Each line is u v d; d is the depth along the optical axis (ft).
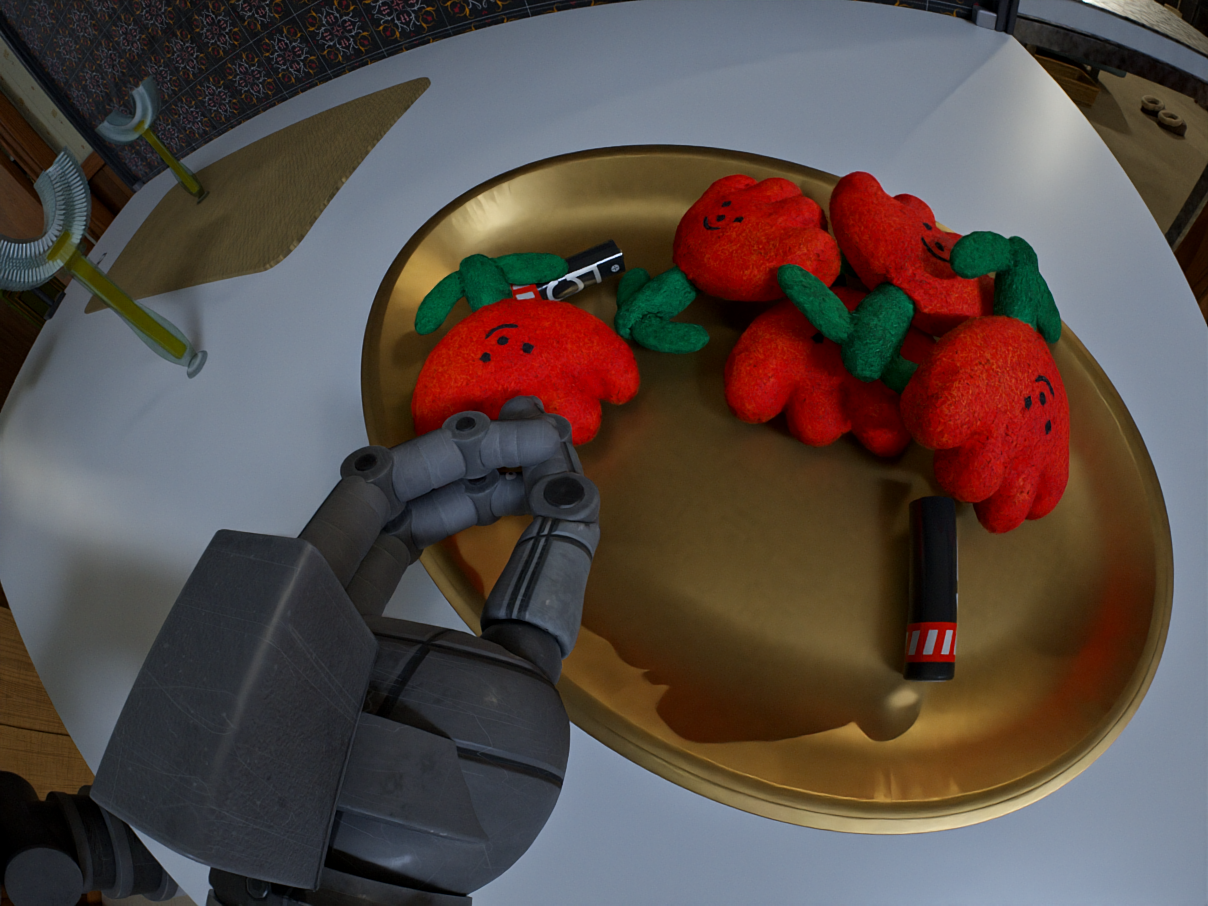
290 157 1.195
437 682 0.185
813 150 0.680
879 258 0.384
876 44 0.840
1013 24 0.791
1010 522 0.333
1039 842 0.242
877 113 0.704
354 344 0.703
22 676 1.779
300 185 1.046
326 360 0.705
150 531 0.661
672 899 0.318
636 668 0.390
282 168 1.168
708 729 0.340
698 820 0.350
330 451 0.620
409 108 1.118
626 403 0.545
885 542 0.417
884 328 0.359
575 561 0.282
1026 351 0.296
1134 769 0.231
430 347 0.617
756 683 0.384
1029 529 0.379
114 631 0.588
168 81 1.520
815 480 0.460
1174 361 0.384
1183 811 0.173
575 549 0.287
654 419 0.529
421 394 0.476
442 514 0.349
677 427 0.519
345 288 0.778
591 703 0.347
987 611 0.361
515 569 0.268
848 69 0.793
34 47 0.996
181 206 1.436
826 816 0.268
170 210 1.488
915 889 0.265
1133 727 0.252
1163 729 0.233
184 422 0.758
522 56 1.115
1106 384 0.338
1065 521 0.360
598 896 0.331
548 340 0.486
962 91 0.707
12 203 2.414
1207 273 1.454
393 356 0.575
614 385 0.495
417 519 0.340
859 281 0.536
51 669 0.595
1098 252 0.484
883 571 0.407
